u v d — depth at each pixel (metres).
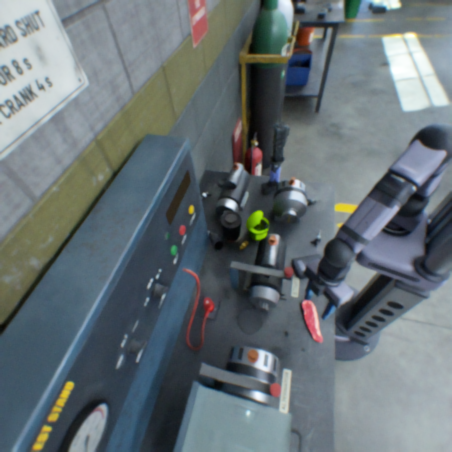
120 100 0.658
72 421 0.418
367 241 0.585
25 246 0.470
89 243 0.513
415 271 0.785
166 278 0.703
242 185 1.158
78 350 0.408
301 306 0.915
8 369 0.383
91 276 0.467
